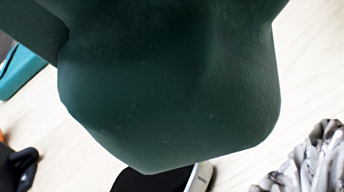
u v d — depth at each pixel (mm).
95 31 58
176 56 55
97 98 58
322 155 215
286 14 340
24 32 59
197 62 55
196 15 56
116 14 58
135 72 57
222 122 59
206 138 60
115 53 58
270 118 62
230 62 58
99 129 60
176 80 56
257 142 63
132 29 58
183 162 64
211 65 56
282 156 276
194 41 55
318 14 315
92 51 59
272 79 63
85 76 59
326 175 203
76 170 441
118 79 57
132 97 57
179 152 62
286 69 311
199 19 56
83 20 57
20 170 512
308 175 222
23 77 665
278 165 274
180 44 55
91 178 414
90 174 419
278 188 239
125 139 60
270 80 62
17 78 668
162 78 56
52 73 618
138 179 337
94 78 58
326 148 215
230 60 58
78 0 55
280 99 64
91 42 59
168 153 62
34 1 56
